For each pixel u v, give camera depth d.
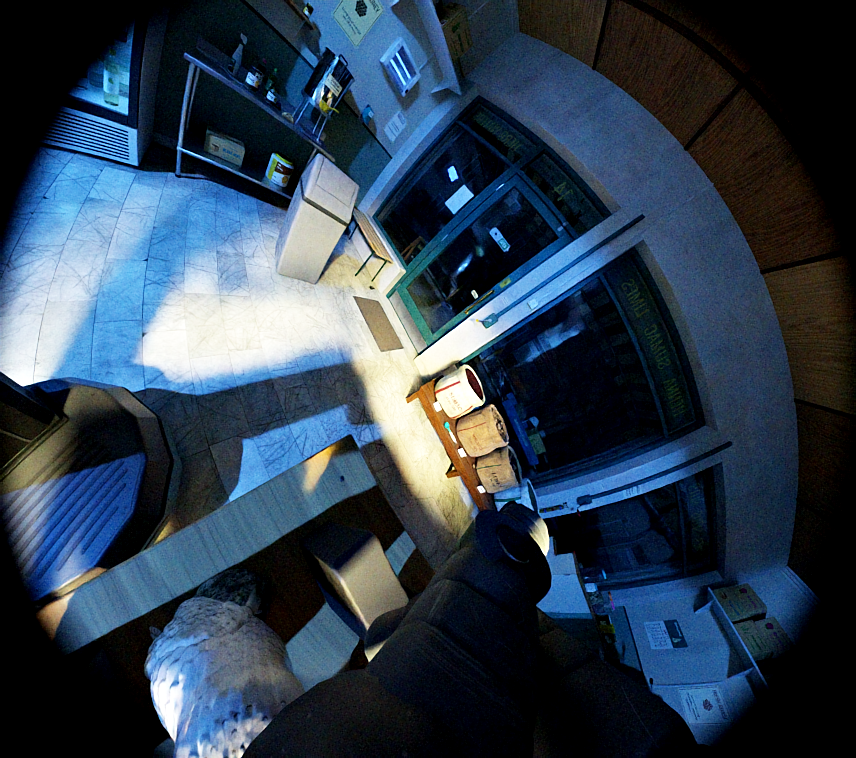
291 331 1.002
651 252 0.816
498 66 0.848
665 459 0.963
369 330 1.682
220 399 0.567
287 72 0.555
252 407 0.669
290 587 0.113
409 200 7.343
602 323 2.289
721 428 0.674
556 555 1.230
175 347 0.463
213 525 0.094
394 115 1.227
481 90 1.044
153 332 0.397
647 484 1.060
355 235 2.250
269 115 0.749
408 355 2.062
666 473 0.945
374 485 0.248
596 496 1.306
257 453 0.612
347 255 1.989
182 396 0.446
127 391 0.235
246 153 0.882
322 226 0.945
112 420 0.174
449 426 1.538
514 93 0.905
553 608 1.114
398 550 0.220
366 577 0.092
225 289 0.719
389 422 1.354
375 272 2.191
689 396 0.942
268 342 0.851
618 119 0.615
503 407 2.641
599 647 0.848
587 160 0.857
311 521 0.162
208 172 0.732
